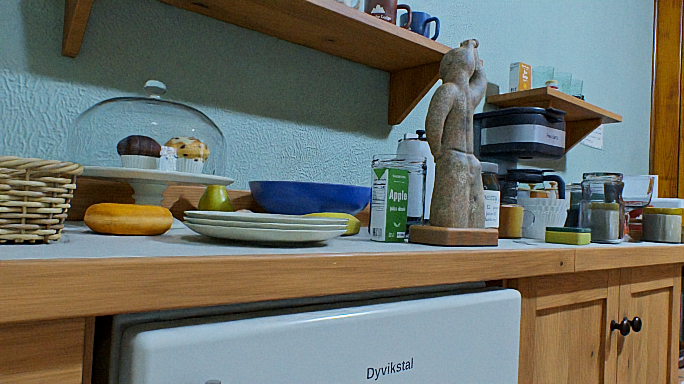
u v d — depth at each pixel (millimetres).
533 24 1882
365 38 1115
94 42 898
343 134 1280
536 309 796
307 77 1205
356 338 509
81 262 346
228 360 416
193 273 399
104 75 910
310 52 1210
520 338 765
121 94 929
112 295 359
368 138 1337
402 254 557
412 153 1114
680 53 2596
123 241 506
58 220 437
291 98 1175
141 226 578
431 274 589
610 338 981
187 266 395
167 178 690
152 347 376
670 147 2604
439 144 717
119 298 362
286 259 456
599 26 2254
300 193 888
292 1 935
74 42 833
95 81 900
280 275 452
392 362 543
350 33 1088
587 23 2175
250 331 431
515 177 1324
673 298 1220
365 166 1331
